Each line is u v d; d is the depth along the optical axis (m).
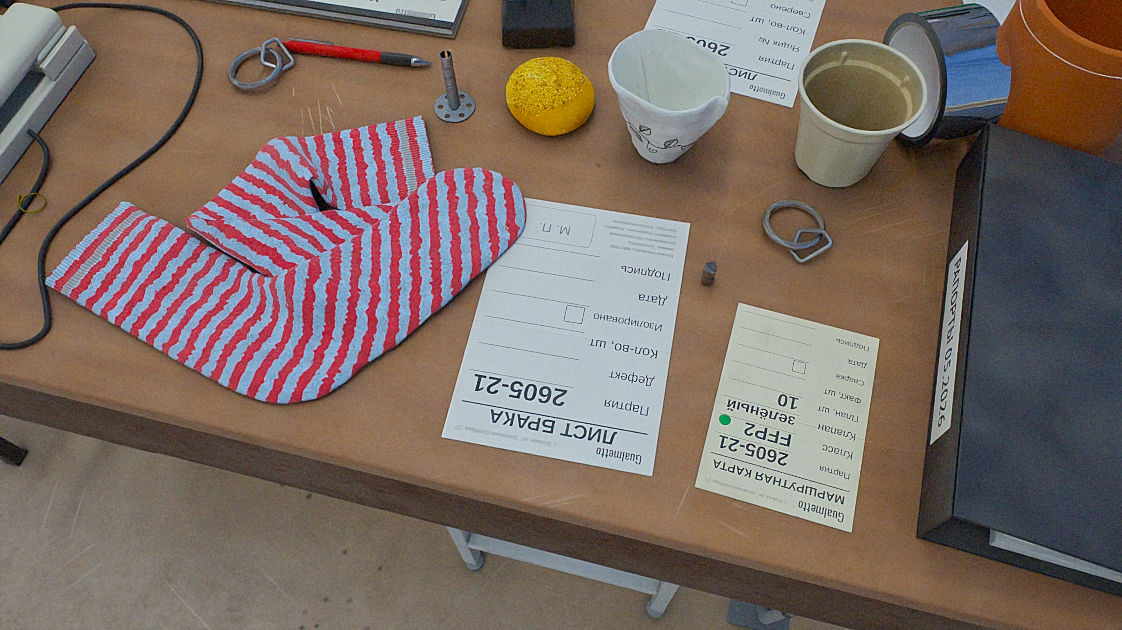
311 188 0.687
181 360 0.609
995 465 0.516
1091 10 0.670
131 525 1.312
